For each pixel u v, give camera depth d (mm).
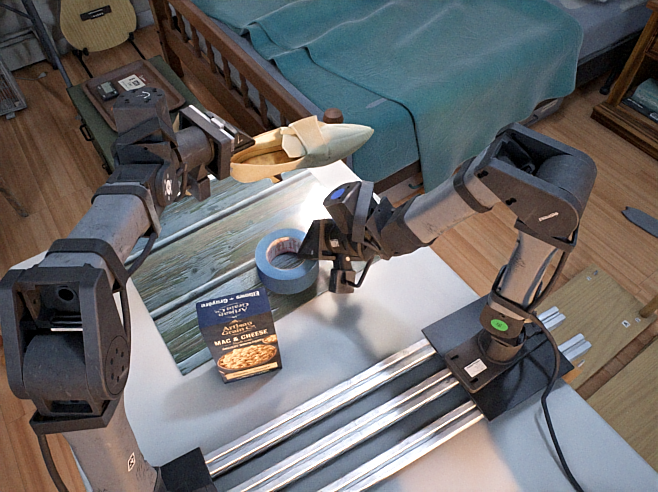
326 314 935
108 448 487
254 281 977
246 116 1965
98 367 422
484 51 1835
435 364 873
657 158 2226
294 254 1016
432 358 880
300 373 865
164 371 869
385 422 783
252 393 844
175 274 989
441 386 817
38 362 424
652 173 2185
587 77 2253
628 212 2033
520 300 687
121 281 485
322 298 957
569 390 841
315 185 1133
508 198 551
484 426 807
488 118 1939
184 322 924
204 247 1029
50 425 445
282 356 885
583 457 775
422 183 2046
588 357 1613
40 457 1480
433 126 1752
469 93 1751
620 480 753
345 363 876
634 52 2116
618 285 1779
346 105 1663
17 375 423
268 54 1847
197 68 2224
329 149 839
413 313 935
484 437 796
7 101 2503
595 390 1592
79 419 446
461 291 963
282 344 899
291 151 821
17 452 1489
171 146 675
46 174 2212
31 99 2548
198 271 993
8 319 415
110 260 470
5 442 1506
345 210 761
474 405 798
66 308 456
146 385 854
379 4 2058
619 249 1933
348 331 914
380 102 1672
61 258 446
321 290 964
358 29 1877
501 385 811
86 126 2005
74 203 2104
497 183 545
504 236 1977
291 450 787
